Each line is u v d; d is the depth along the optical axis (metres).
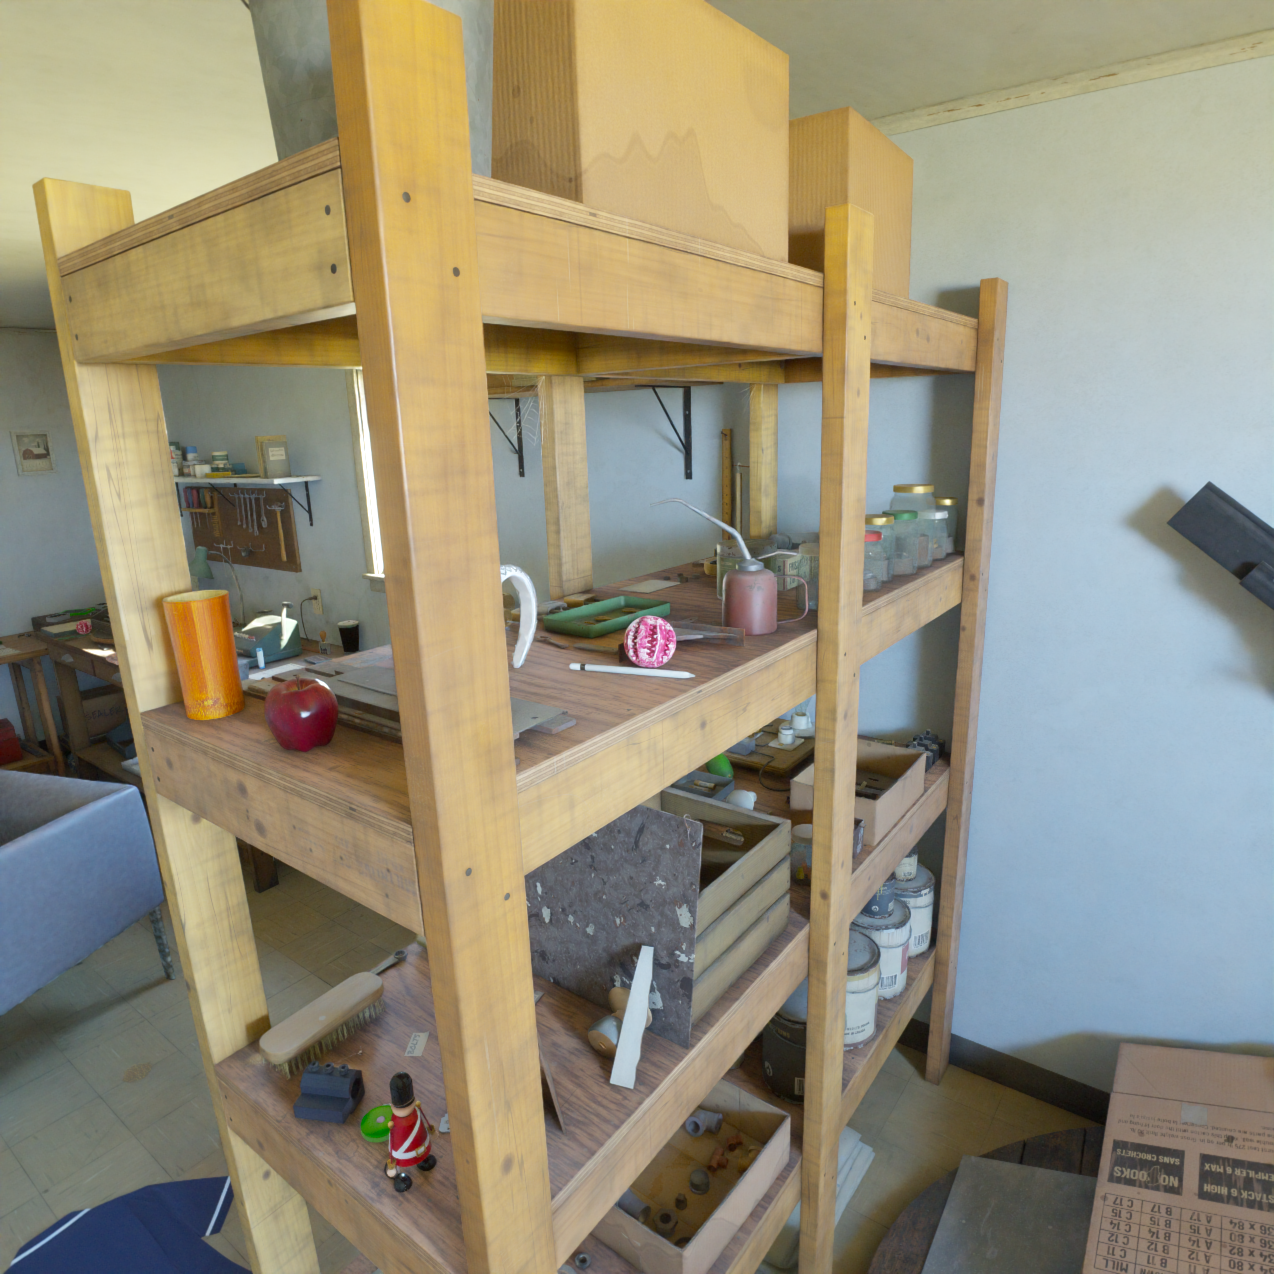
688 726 1.009
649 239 0.831
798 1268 1.610
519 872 0.738
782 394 2.173
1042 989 2.101
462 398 0.618
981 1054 2.244
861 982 1.762
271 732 0.906
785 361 2.086
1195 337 1.611
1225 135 1.508
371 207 0.544
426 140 0.563
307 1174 1.003
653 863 1.130
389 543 0.612
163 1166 2.043
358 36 0.516
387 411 0.580
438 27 0.557
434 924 0.692
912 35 1.439
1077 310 1.725
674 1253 1.263
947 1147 2.035
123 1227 1.868
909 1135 2.076
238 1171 1.170
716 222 0.966
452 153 0.581
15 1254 1.806
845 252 1.120
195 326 0.713
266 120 1.726
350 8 0.515
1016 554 1.910
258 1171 1.196
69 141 1.771
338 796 0.741
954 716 1.975
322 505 3.564
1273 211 1.492
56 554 4.760
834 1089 1.520
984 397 1.776
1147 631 1.780
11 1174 2.017
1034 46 1.487
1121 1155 1.649
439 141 0.571
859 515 1.259
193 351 0.949
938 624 2.059
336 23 0.526
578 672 1.091
